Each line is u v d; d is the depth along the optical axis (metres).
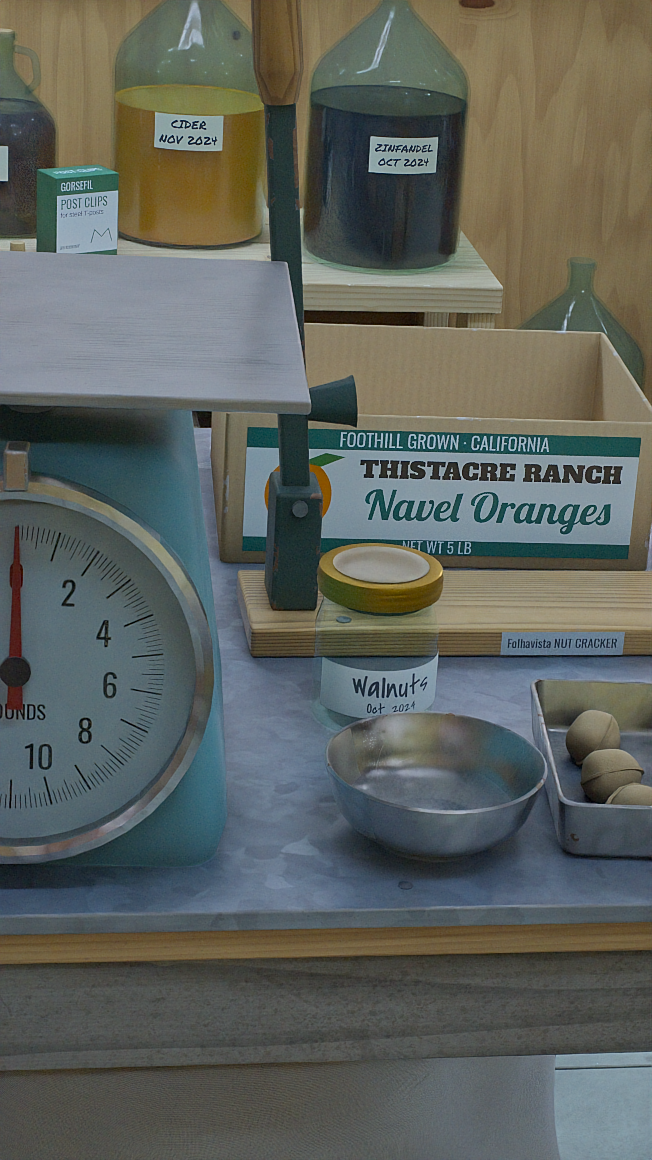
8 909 1.171
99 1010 1.257
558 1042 1.305
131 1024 1.264
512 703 1.428
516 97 3.683
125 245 3.420
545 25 3.645
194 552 1.189
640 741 1.382
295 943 1.195
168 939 1.185
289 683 1.436
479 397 1.808
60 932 1.173
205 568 1.278
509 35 3.643
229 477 1.587
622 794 1.264
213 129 3.346
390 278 3.331
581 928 1.215
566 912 1.207
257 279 1.309
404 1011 1.283
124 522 1.138
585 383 1.810
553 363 1.802
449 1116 1.656
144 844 1.209
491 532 1.617
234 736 1.365
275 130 1.383
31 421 1.215
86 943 1.179
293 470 1.467
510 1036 1.299
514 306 3.816
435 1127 1.641
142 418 1.230
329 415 1.453
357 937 1.199
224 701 1.408
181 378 1.133
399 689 1.359
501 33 3.641
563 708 1.384
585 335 1.795
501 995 1.288
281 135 1.385
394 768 1.300
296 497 1.460
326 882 1.213
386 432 1.583
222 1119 1.547
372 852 1.246
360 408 1.804
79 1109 1.563
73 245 3.318
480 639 1.483
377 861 1.237
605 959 1.287
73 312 1.228
